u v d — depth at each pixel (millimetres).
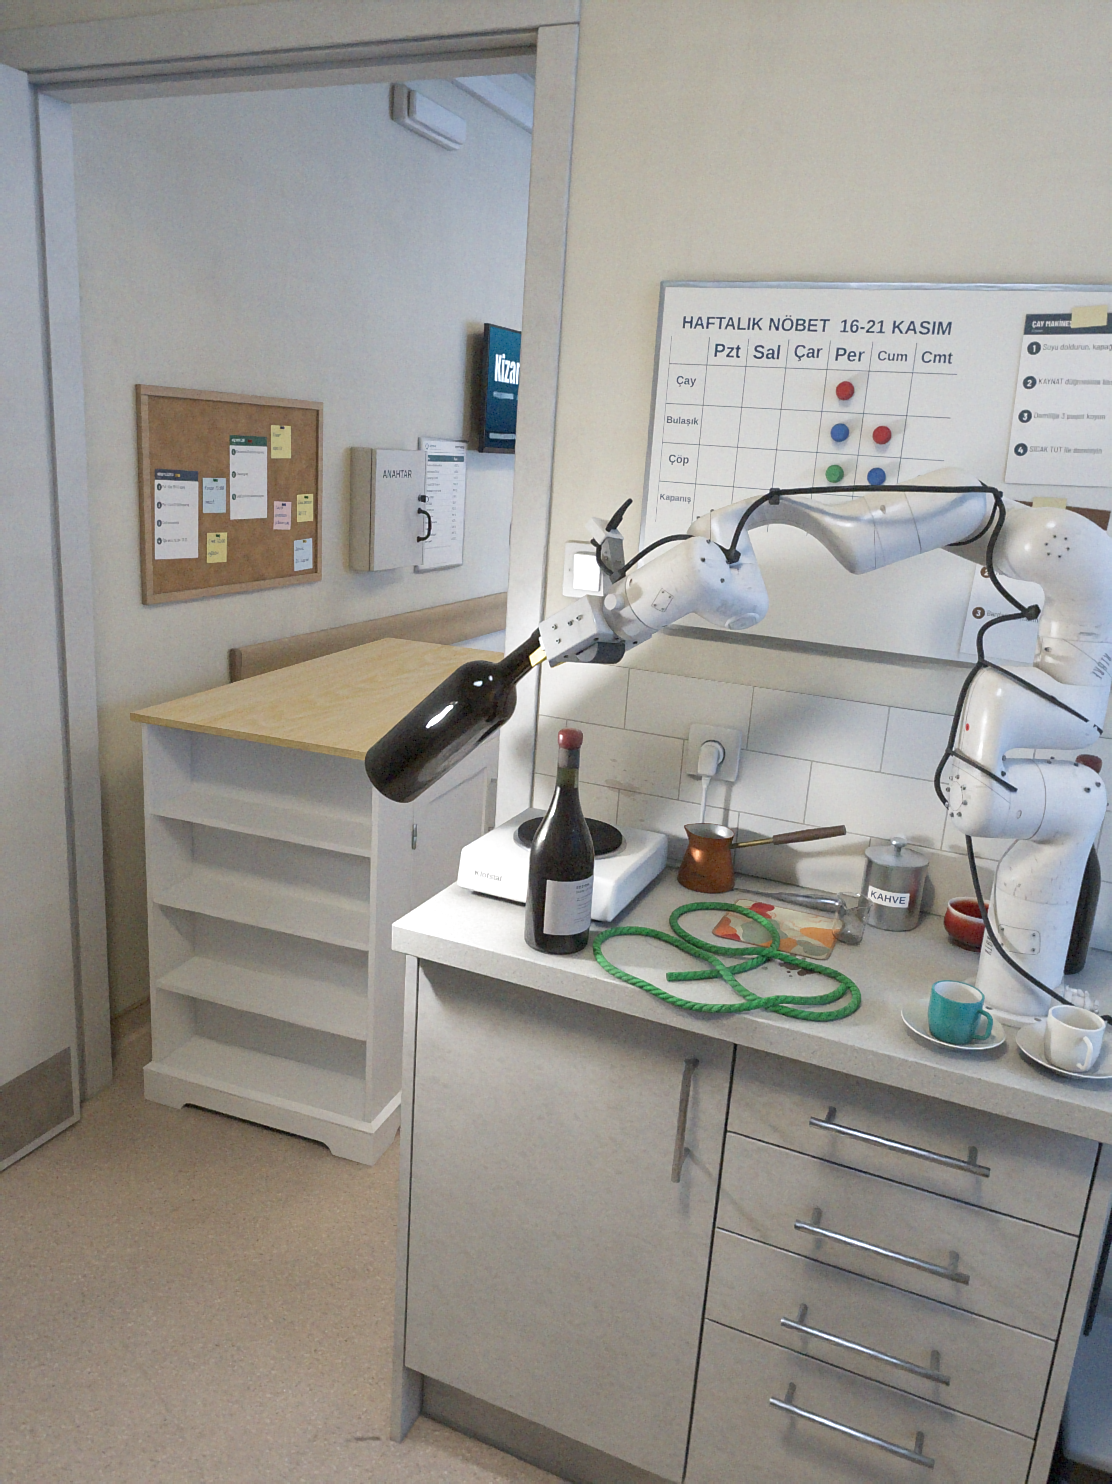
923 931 1588
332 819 2421
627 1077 1447
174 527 2695
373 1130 2400
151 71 1915
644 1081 1438
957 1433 1364
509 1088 1527
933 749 1598
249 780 2489
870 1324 1380
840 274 1520
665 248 1607
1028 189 1411
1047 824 1277
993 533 1258
